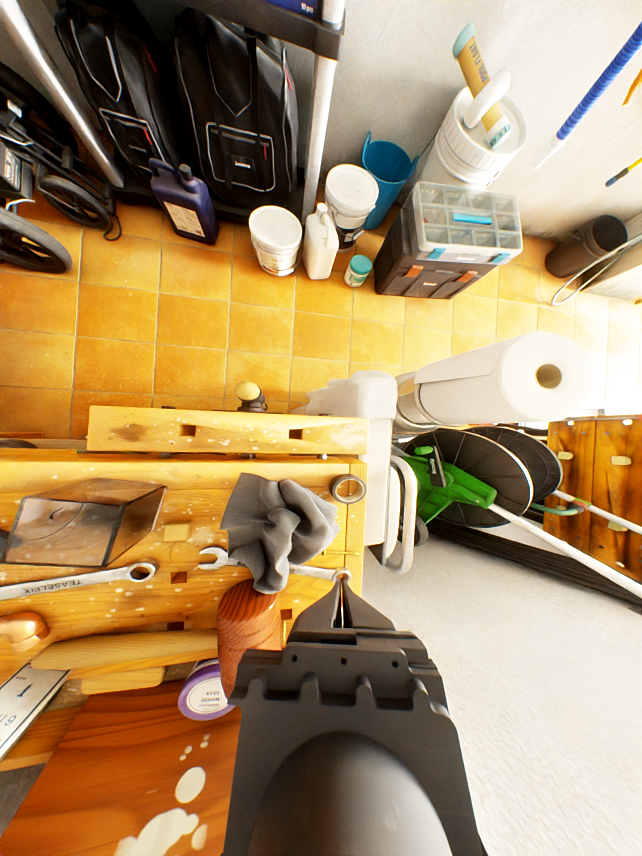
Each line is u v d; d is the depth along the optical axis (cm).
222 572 28.8
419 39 73.7
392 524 49.3
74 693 29.7
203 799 22.9
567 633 47.4
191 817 21.9
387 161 103.4
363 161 95.0
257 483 28.9
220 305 108.6
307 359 116.9
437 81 82.4
